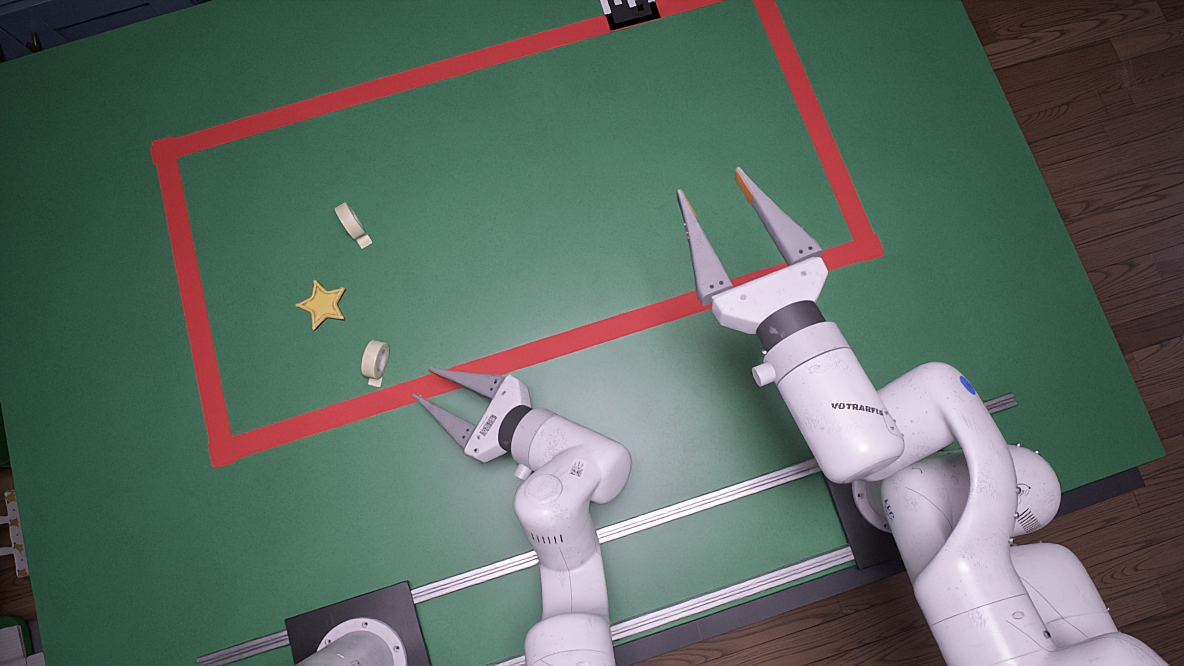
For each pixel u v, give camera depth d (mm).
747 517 1046
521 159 1147
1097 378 1084
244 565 1032
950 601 582
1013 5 2180
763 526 1043
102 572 1029
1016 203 1135
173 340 1092
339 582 1028
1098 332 1097
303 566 1032
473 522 1044
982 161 1148
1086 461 1061
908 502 730
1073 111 2116
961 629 572
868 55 1182
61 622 1016
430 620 1019
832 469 615
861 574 1034
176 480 1054
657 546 1038
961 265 1116
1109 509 1904
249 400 1076
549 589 810
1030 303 1105
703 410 1074
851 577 1033
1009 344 1093
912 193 1138
